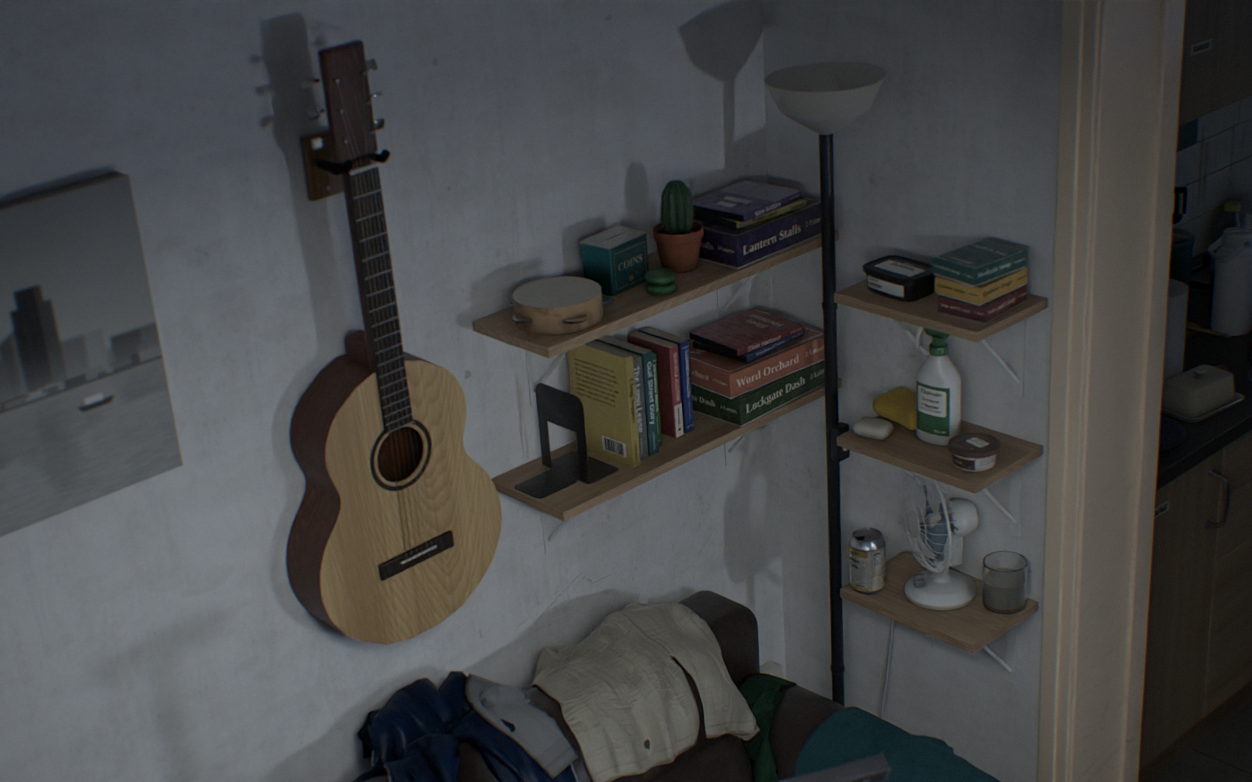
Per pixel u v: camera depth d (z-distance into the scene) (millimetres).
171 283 2633
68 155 2471
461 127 2926
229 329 2723
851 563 3372
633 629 3276
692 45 3238
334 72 2596
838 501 3443
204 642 2843
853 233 3355
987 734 3536
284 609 2936
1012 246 3036
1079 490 3157
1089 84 2859
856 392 3488
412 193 2893
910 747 3229
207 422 2739
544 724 3019
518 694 3065
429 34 2834
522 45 2969
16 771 2669
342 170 2638
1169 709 3968
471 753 3011
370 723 3059
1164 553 3756
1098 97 2866
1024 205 3045
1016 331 3143
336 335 2863
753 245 3199
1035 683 3395
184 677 2834
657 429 3232
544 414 3153
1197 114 3908
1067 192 2950
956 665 3536
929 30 3069
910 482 3462
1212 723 4295
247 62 2624
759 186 3332
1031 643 3369
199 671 2851
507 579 3271
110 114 2497
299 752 3038
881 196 3274
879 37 3154
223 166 2642
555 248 3138
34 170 2442
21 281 2431
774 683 3455
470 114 2932
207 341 2701
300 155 2728
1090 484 3166
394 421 2843
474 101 2931
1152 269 3096
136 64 2505
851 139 3281
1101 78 2853
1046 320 3091
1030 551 3294
